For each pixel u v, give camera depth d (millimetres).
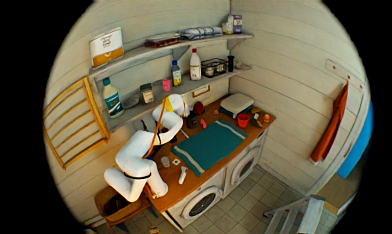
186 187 992
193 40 938
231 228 1436
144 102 974
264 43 1288
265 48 1310
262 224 1427
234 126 1479
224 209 1651
